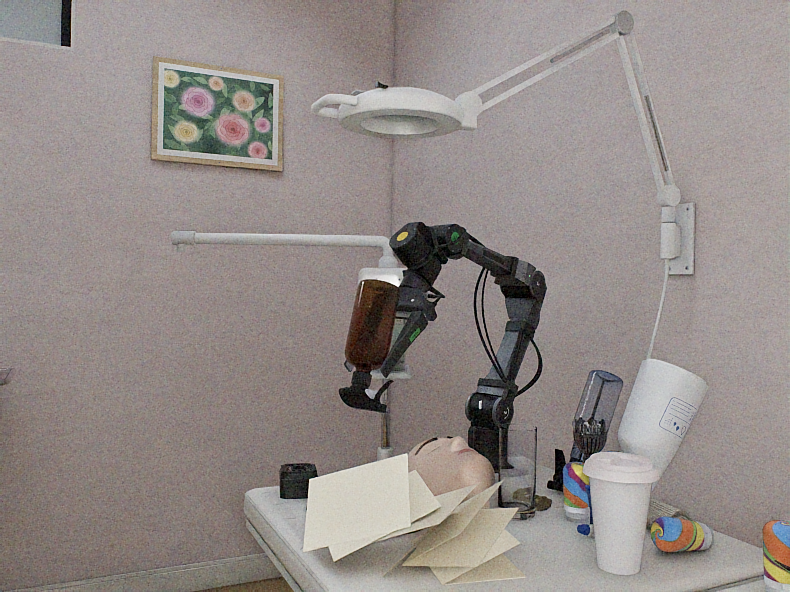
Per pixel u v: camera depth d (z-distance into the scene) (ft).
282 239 5.995
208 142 7.482
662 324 4.595
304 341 8.044
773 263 3.869
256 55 7.756
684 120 4.448
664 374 3.433
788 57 3.798
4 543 6.724
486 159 6.573
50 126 6.859
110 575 7.151
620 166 4.965
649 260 4.706
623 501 2.961
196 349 7.509
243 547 7.759
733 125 4.115
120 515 7.188
